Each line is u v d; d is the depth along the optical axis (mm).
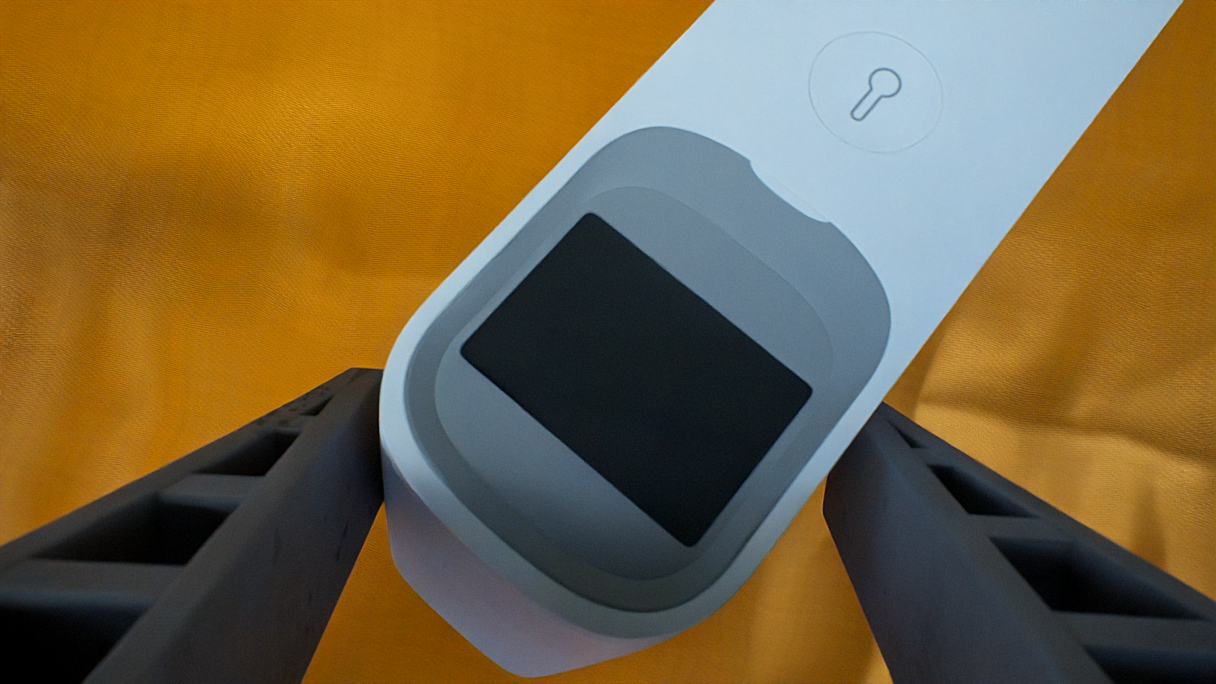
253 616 62
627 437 79
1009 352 120
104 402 130
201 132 134
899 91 90
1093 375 120
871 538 86
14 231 134
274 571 66
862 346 82
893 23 92
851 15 92
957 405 119
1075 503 118
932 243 85
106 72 136
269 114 133
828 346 83
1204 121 123
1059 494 118
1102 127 124
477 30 132
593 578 75
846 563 93
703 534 77
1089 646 56
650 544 77
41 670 57
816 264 85
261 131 133
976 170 88
